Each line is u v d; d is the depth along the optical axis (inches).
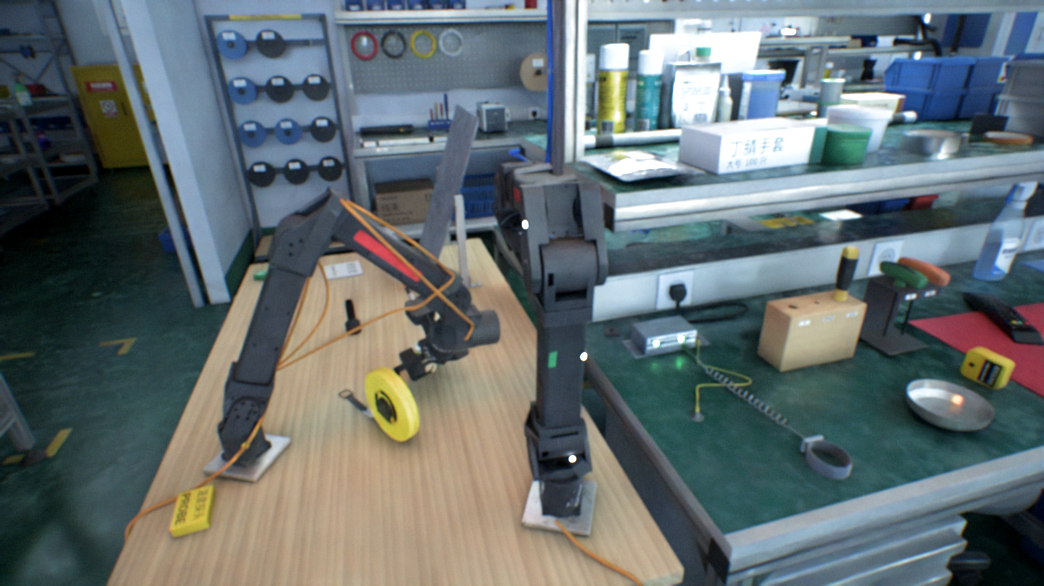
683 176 36.92
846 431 33.55
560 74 39.94
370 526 29.79
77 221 181.87
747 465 31.14
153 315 118.69
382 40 137.23
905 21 236.94
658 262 47.80
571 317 24.19
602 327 45.90
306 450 35.36
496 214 33.61
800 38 166.58
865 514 28.28
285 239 29.03
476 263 63.29
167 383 95.12
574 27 38.31
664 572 26.89
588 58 140.36
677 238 64.83
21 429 75.78
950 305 48.09
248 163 145.51
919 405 33.45
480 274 60.40
